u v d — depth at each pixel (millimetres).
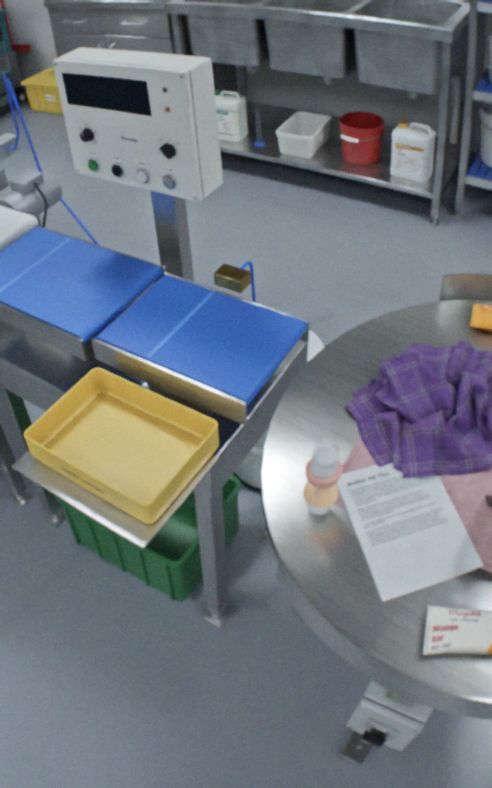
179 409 1049
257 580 1544
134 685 1360
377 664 596
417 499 803
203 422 1024
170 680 1357
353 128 2803
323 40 2595
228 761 1159
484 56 2617
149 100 1085
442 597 677
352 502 826
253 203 3067
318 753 1129
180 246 1359
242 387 1003
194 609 1509
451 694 534
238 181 3266
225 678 1336
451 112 2941
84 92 1175
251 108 3631
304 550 783
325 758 1114
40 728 1291
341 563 755
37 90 4458
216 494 1105
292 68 2781
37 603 1589
